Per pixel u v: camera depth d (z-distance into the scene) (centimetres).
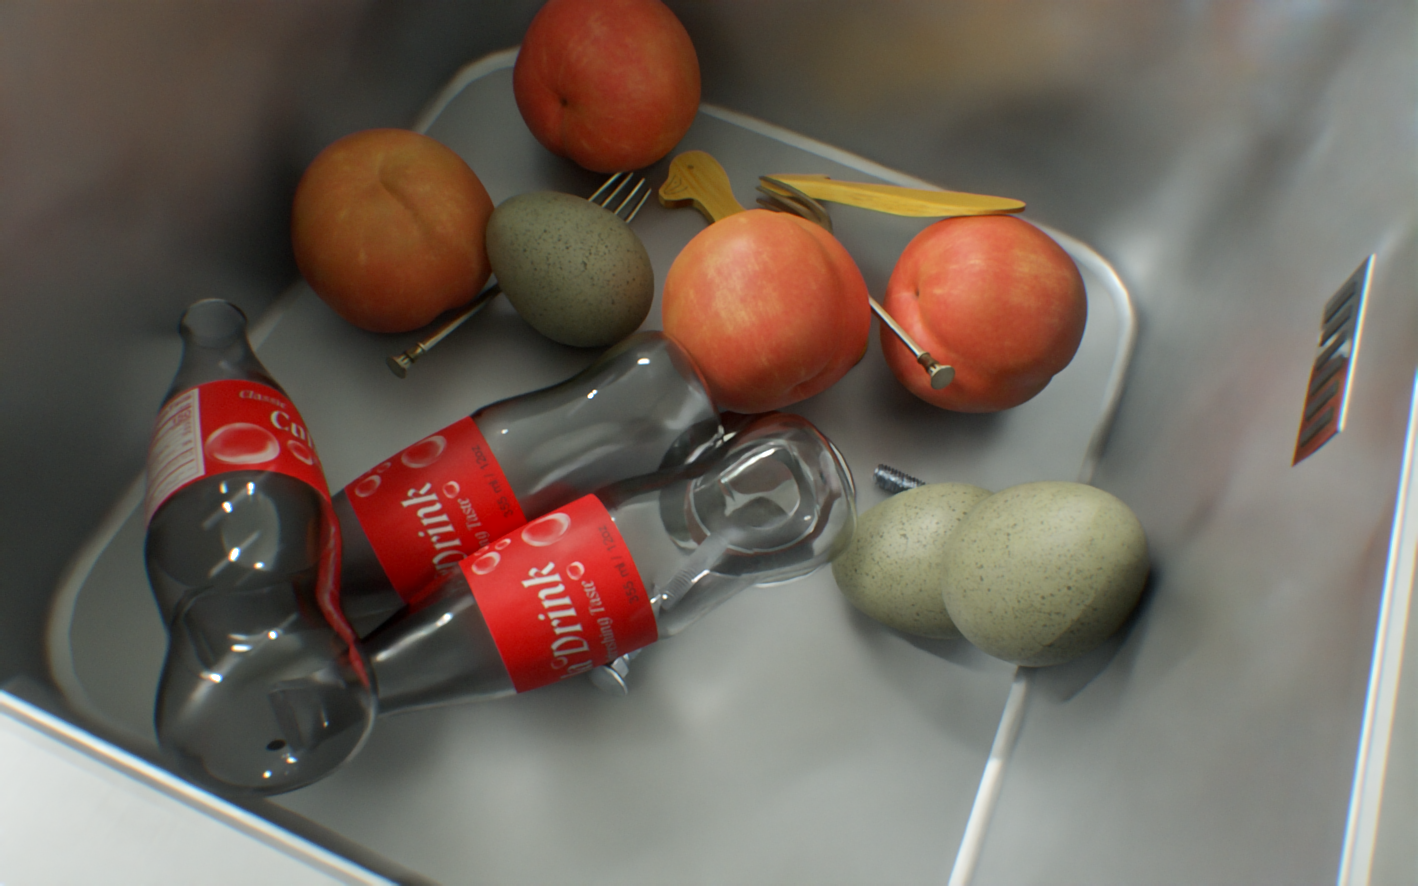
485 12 56.5
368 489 41.3
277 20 44.0
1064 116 50.6
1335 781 20.6
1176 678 30.3
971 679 44.9
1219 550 31.2
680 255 45.7
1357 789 19.9
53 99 35.6
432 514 40.8
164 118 40.4
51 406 40.3
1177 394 42.2
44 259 37.6
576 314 46.9
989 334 44.3
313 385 49.0
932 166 55.8
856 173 56.9
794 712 43.8
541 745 42.5
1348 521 24.5
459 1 55.0
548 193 47.0
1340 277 31.1
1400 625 21.2
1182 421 40.0
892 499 43.7
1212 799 25.1
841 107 55.1
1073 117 50.4
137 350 43.5
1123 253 53.9
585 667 39.9
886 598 42.4
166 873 17.6
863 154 56.8
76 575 44.1
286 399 40.6
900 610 42.3
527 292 46.6
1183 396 41.3
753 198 55.6
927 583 41.3
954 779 43.0
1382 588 21.9
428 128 56.3
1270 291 36.6
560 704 43.3
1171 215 50.3
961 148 54.2
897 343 47.0
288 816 40.6
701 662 44.4
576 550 38.8
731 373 44.2
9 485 39.8
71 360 40.4
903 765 43.1
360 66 50.2
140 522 45.5
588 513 39.8
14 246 36.3
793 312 43.1
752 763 42.7
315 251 45.2
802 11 51.7
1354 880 19.0
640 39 49.5
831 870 41.1
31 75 34.5
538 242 45.7
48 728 18.7
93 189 38.5
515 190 54.8
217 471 35.6
